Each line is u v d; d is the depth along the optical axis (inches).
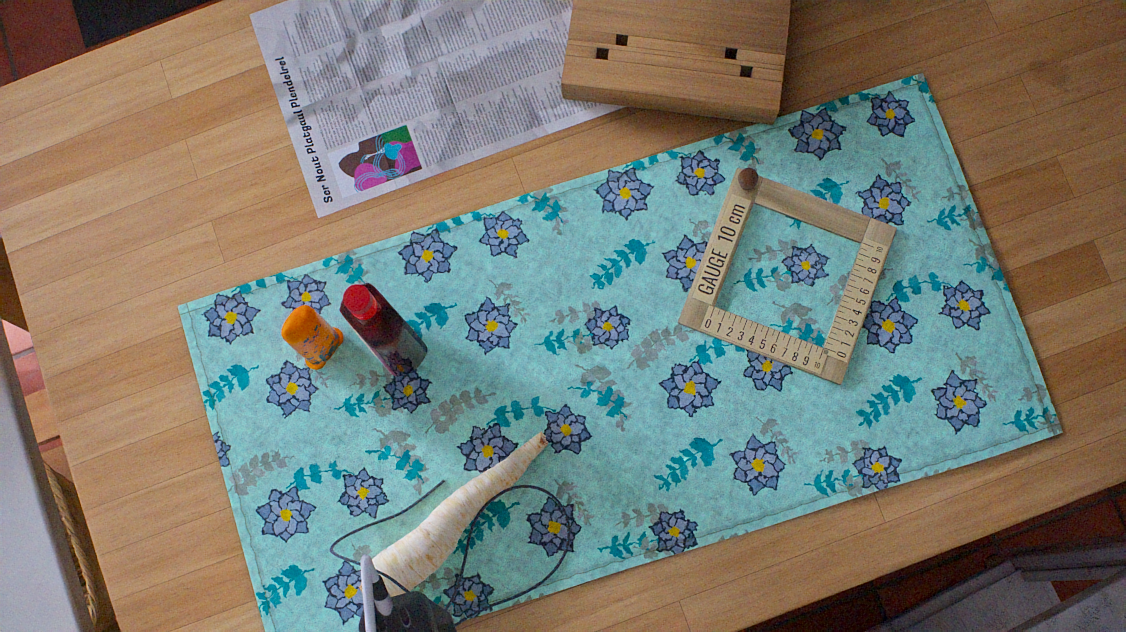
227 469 40.63
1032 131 41.61
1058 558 60.29
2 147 42.27
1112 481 40.10
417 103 42.12
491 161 41.83
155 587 40.29
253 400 40.90
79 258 41.71
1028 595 66.45
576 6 40.98
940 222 41.18
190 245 41.68
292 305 41.26
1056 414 40.41
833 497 40.12
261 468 40.62
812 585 39.89
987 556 72.67
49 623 41.00
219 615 40.14
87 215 41.90
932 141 41.53
